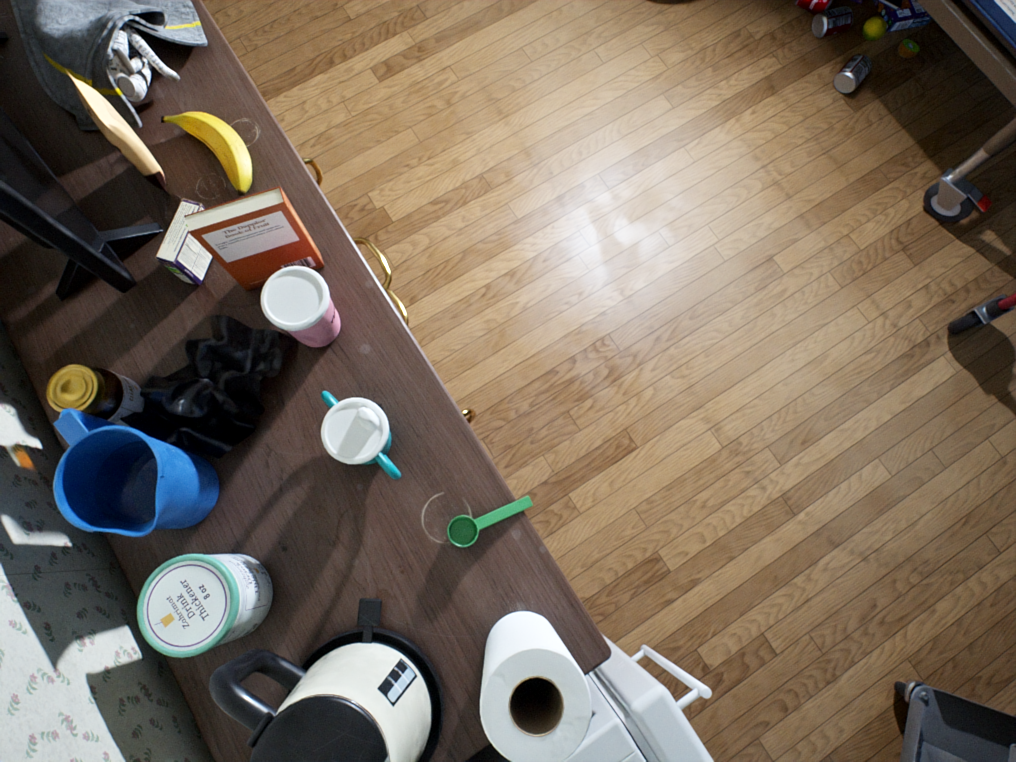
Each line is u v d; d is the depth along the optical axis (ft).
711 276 5.822
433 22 6.403
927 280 5.854
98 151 3.079
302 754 1.830
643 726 2.433
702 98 6.258
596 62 6.331
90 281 2.924
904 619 5.158
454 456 2.770
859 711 4.992
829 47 6.426
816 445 5.477
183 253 2.737
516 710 1.867
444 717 2.529
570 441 5.443
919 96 6.312
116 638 2.492
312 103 6.160
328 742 1.839
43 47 3.015
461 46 6.344
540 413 5.495
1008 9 4.567
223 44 3.233
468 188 5.981
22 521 2.373
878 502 5.373
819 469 5.429
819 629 5.128
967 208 5.674
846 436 5.500
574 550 5.234
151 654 2.643
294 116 6.123
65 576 2.421
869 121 6.235
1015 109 6.299
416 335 5.636
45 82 3.133
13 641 2.010
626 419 5.497
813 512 5.344
